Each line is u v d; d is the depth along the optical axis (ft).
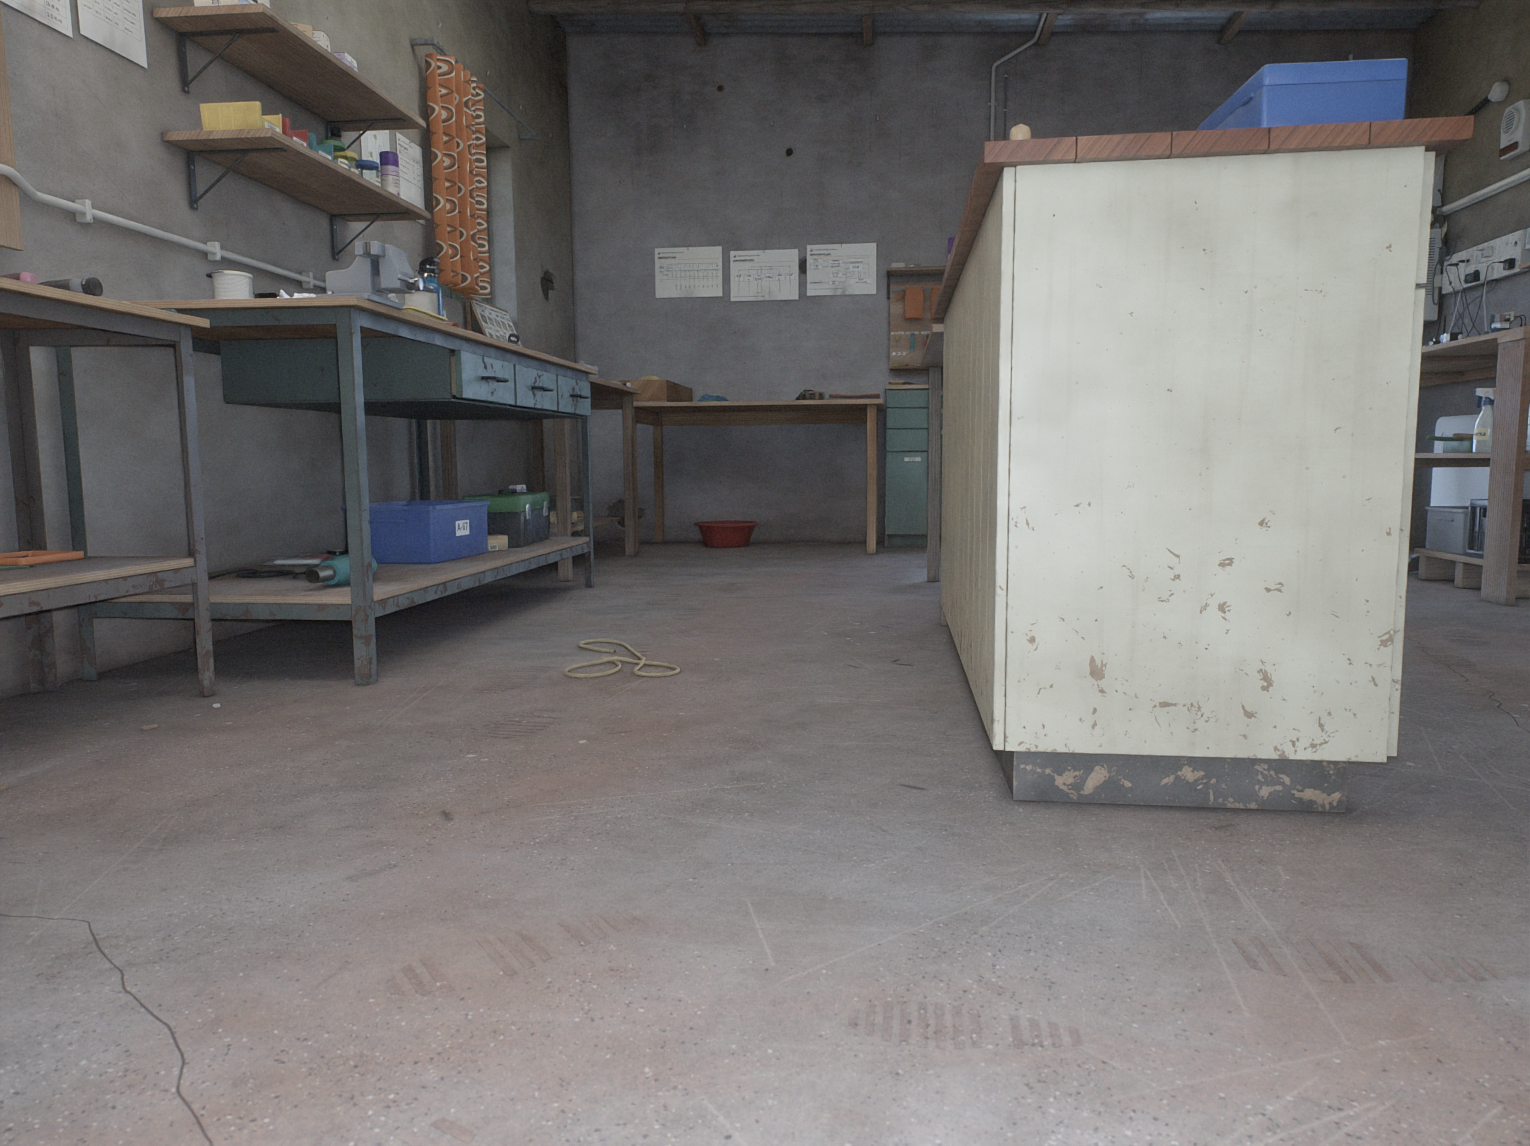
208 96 9.207
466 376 8.945
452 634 9.566
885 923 3.575
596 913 3.672
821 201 18.997
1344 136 4.237
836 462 19.471
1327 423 4.422
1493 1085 2.666
